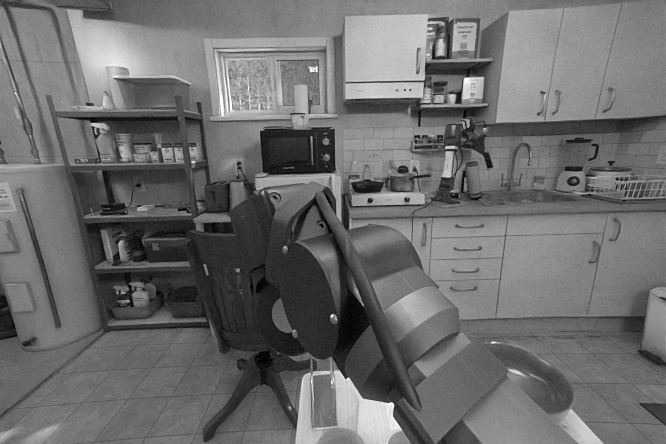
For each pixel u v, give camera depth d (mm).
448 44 2120
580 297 2022
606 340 2063
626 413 1542
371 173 2362
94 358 1999
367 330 119
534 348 1986
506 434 97
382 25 1832
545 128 2310
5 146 2260
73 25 2084
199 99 2209
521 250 1931
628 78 1943
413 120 2279
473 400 102
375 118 2270
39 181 1919
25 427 1552
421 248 1911
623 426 1476
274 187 200
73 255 2104
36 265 1974
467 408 99
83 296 2179
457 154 2342
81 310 2175
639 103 1981
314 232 198
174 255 2201
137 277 2535
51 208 1978
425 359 114
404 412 97
